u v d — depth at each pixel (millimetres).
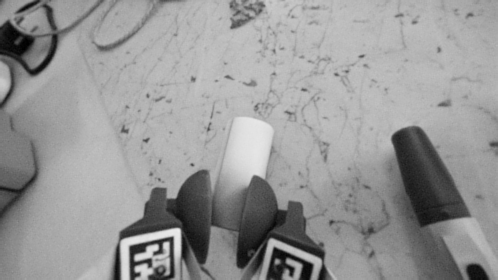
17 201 275
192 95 219
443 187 108
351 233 132
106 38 324
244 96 195
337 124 157
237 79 204
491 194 115
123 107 255
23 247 242
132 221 198
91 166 244
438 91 140
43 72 369
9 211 274
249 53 209
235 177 141
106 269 79
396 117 144
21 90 378
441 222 103
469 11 148
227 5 245
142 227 86
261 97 188
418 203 112
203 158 190
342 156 148
